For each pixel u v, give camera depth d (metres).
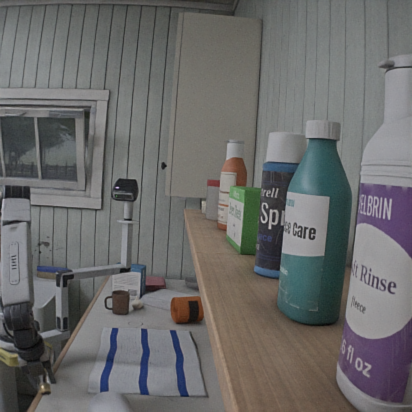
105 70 2.537
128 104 2.566
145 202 2.625
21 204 1.030
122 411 0.936
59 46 2.500
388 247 0.228
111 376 1.318
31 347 0.865
